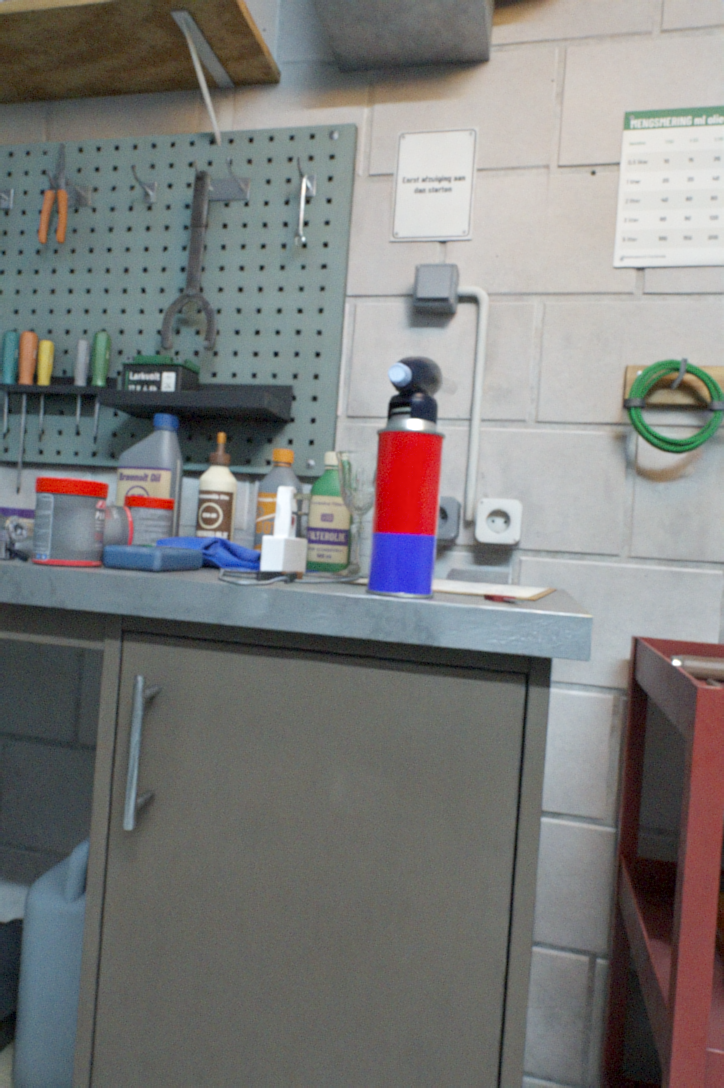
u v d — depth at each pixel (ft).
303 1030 2.297
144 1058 2.417
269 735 2.341
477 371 3.858
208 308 4.022
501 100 3.913
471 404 3.918
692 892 2.142
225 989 2.358
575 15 3.837
